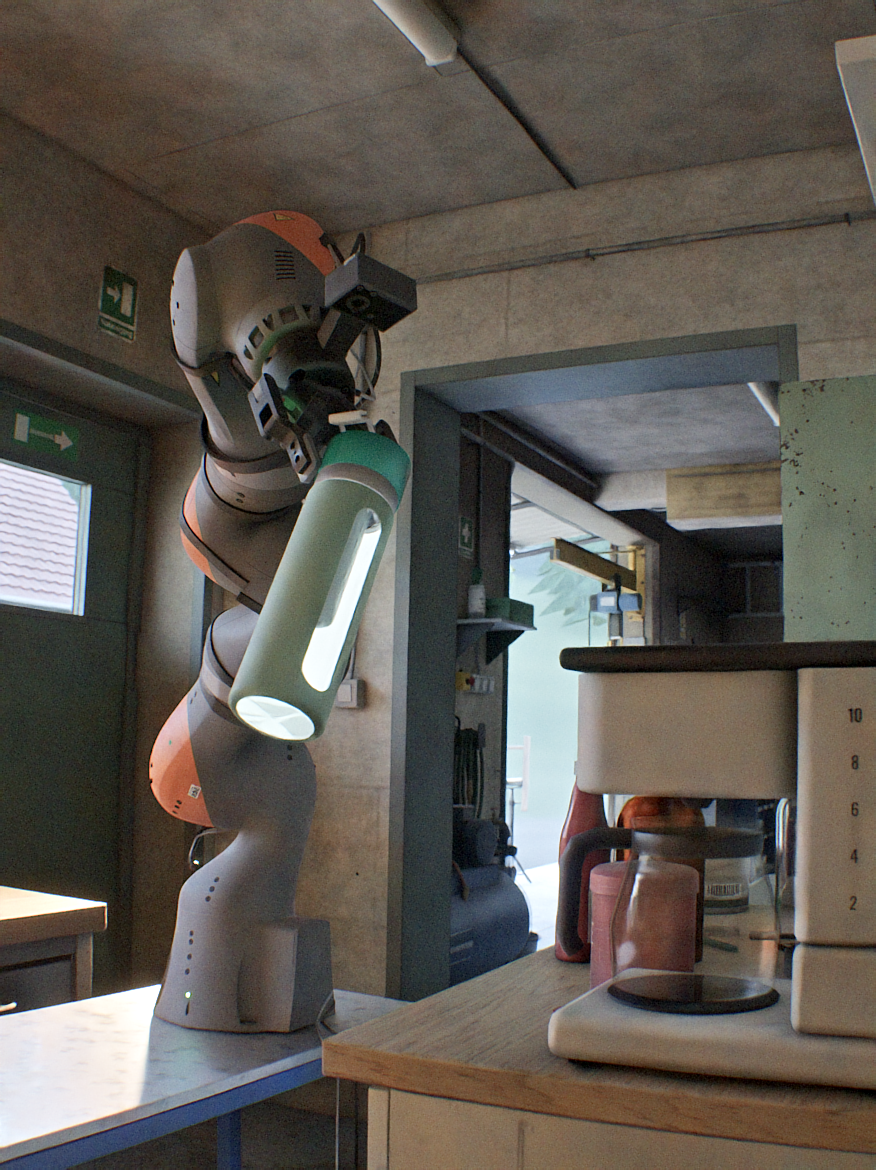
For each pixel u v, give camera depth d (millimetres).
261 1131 2950
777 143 2799
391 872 3121
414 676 3207
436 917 3275
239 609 1480
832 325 2750
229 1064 1354
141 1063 1332
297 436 894
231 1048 1427
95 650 3320
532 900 7643
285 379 952
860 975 695
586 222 3086
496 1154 772
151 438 3554
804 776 730
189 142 2871
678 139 2814
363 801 3189
